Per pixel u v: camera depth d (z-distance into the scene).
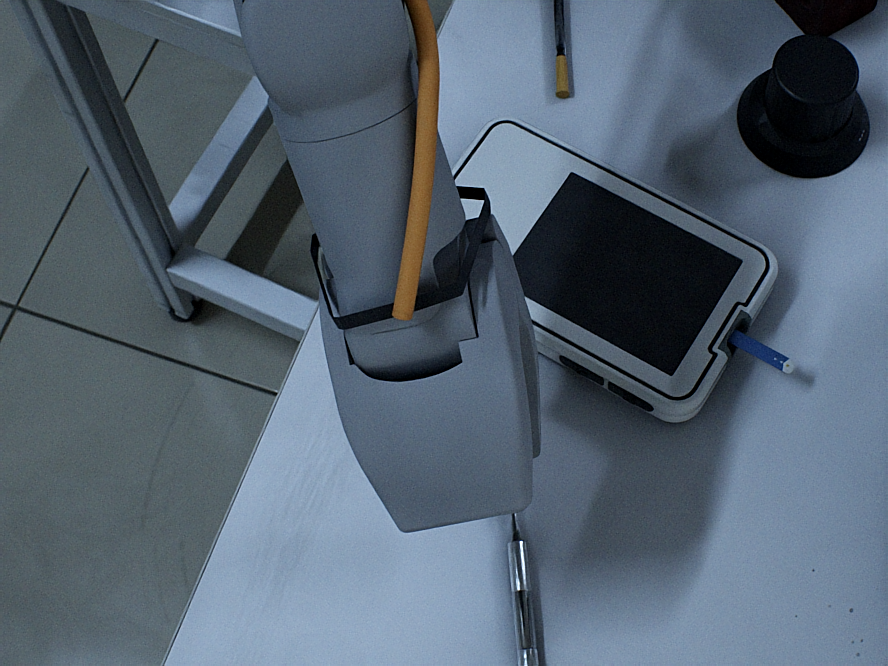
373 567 0.793
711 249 0.834
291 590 0.790
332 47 0.600
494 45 0.933
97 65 1.300
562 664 0.764
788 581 0.776
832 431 0.811
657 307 0.820
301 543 0.801
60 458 1.653
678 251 0.834
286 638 0.778
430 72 0.622
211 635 0.781
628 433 0.817
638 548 0.789
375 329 0.668
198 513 1.616
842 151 0.872
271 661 0.773
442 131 0.908
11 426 1.673
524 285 0.831
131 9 1.121
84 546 1.607
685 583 0.779
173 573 1.588
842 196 0.873
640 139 0.898
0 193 1.809
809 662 0.756
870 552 0.780
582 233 0.843
